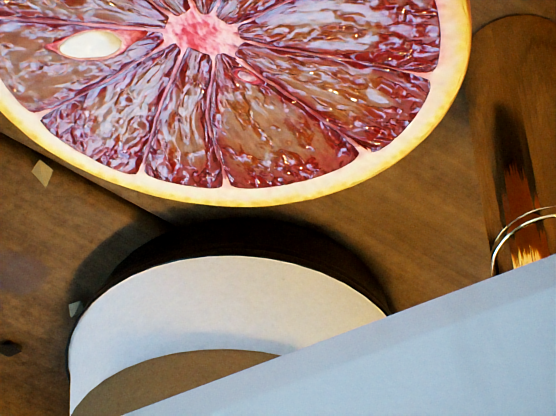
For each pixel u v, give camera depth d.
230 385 0.075
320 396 0.069
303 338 0.272
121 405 0.266
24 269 0.303
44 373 0.323
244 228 0.289
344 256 0.294
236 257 0.280
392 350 0.070
